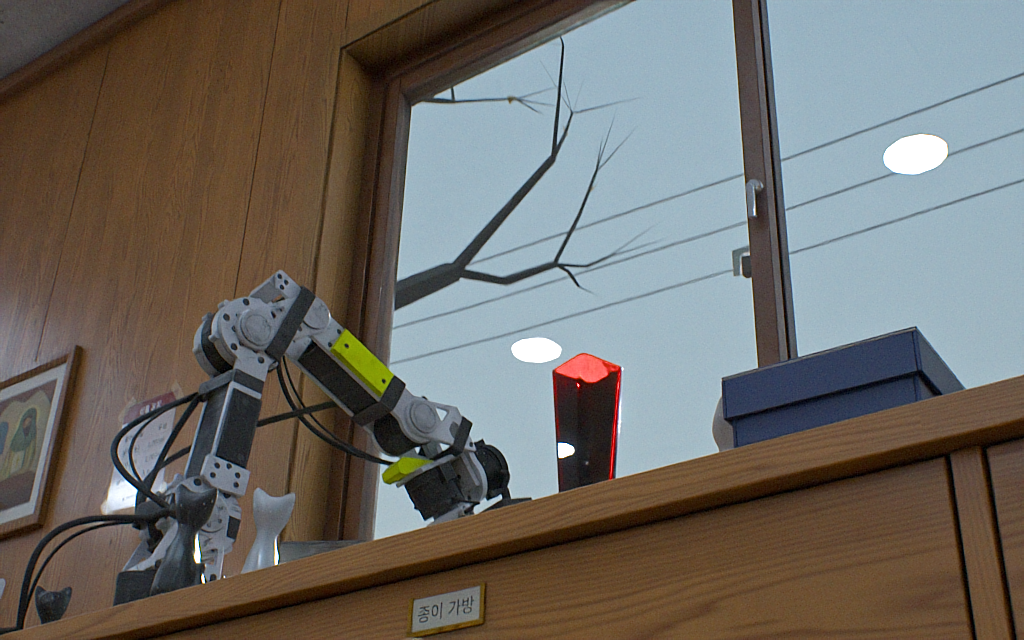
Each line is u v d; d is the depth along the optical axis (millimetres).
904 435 760
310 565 1012
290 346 1570
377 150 2464
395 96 2514
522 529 901
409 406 1574
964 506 737
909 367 836
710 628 801
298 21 2675
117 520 1294
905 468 768
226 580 1064
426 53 2499
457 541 932
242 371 1441
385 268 2322
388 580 980
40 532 2449
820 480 800
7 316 2889
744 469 815
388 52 2523
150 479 1387
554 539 897
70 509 2422
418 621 943
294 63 2615
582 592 869
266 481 2119
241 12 2836
